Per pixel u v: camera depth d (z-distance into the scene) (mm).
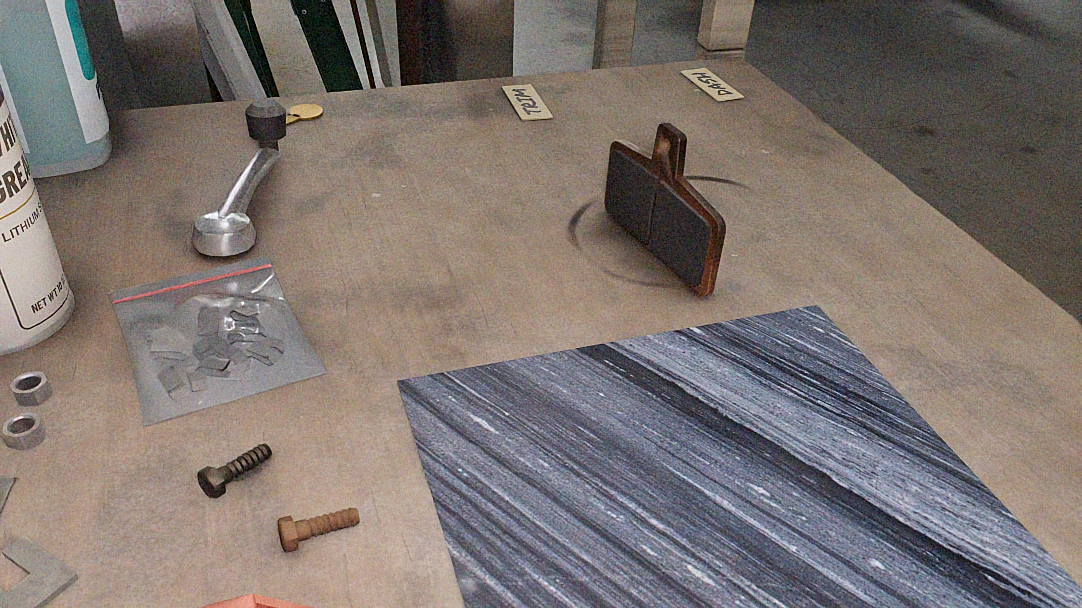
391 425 407
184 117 641
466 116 665
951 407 436
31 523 354
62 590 330
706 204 475
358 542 355
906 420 426
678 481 388
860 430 419
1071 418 434
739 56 804
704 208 473
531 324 471
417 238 531
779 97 722
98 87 565
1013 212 2404
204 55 1617
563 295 493
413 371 437
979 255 548
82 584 334
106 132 575
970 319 495
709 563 355
